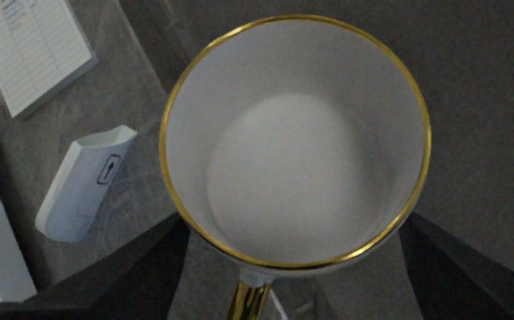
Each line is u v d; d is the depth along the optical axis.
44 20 0.254
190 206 0.117
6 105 0.259
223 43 0.120
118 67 0.249
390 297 1.045
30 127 0.254
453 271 0.086
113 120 0.244
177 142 0.123
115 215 0.235
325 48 0.131
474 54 1.104
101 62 0.252
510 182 1.038
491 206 1.037
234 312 0.105
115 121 0.244
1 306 0.060
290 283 0.541
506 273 0.078
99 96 0.248
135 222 0.232
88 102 0.249
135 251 0.096
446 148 1.079
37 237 0.241
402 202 0.108
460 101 1.091
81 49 0.245
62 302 0.074
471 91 1.090
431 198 1.067
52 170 0.246
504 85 1.078
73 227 0.215
